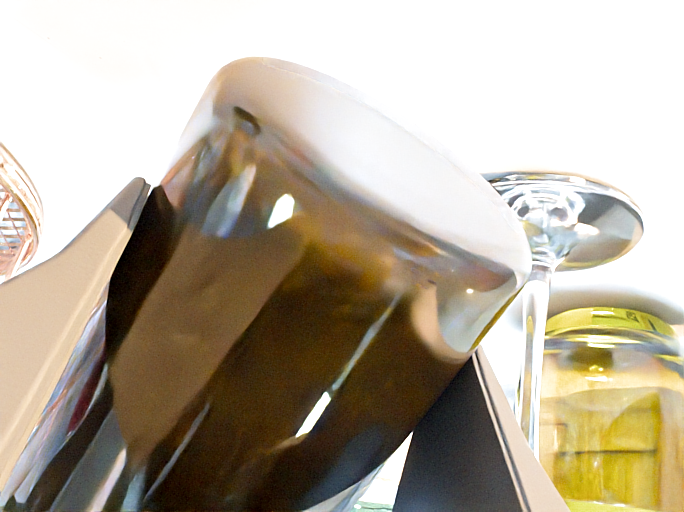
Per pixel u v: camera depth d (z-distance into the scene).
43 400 0.086
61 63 0.221
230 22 0.194
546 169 0.233
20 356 0.079
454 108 0.212
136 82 0.224
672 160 0.218
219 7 0.189
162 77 0.220
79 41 0.210
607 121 0.207
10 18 0.206
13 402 0.074
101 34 0.206
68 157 0.273
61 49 0.215
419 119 0.219
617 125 0.208
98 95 0.234
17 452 0.087
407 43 0.190
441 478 0.127
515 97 0.203
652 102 0.197
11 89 0.238
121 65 0.218
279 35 0.195
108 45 0.210
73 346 0.101
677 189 0.232
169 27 0.199
